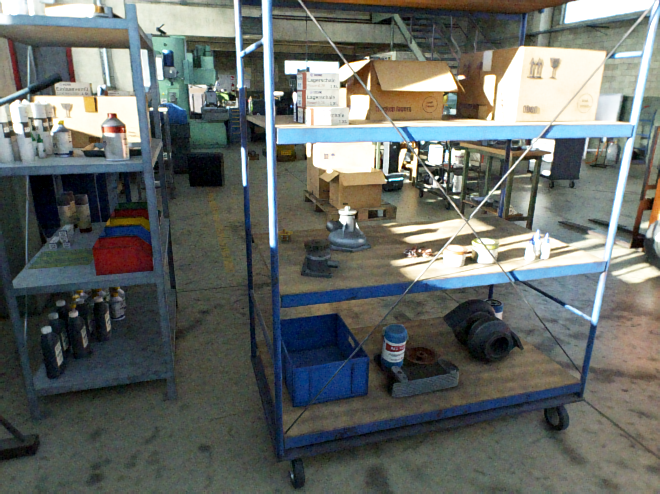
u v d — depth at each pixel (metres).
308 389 1.779
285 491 1.727
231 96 16.332
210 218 5.387
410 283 1.586
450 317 2.150
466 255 1.838
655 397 2.281
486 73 1.750
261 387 2.028
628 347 2.729
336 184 5.231
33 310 3.044
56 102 2.267
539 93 1.638
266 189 6.992
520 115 1.639
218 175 7.036
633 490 1.745
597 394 2.300
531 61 1.589
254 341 2.238
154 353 2.337
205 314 3.083
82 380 2.115
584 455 1.912
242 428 2.047
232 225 5.116
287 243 1.963
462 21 15.743
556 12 12.083
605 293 3.463
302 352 2.154
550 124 1.549
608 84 10.775
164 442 1.962
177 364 2.519
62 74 3.091
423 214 5.648
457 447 1.949
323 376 1.780
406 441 1.980
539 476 1.805
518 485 1.763
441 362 1.939
